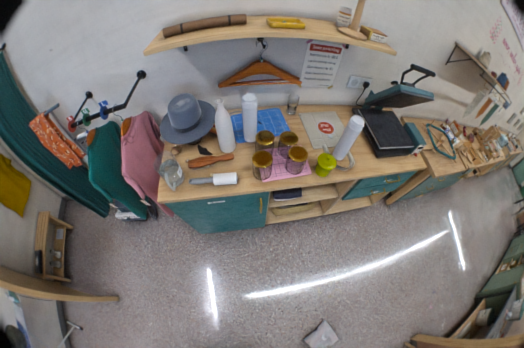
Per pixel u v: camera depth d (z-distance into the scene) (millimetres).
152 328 1109
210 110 902
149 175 921
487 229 1610
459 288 1257
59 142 646
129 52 595
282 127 1029
